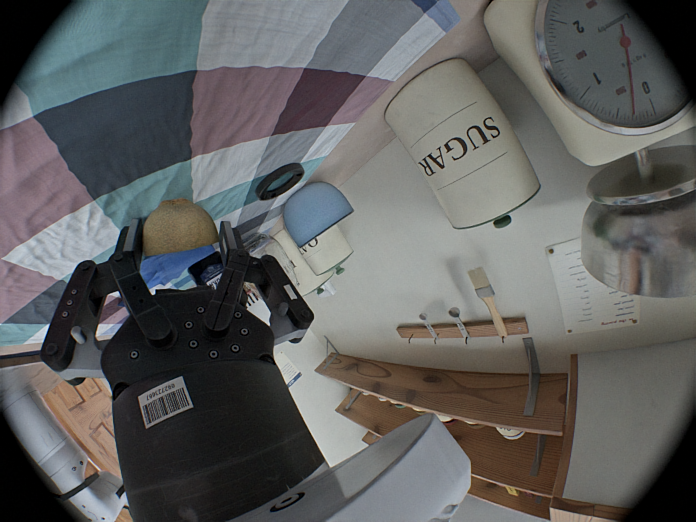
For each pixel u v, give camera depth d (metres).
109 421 0.768
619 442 0.132
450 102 0.169
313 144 0.209
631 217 0.096
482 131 0.170
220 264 0.323
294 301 0.127
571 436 0.199
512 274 0.352
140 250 0.112
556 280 0.295
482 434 0.549
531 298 0.344
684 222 0.055
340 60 0.107
